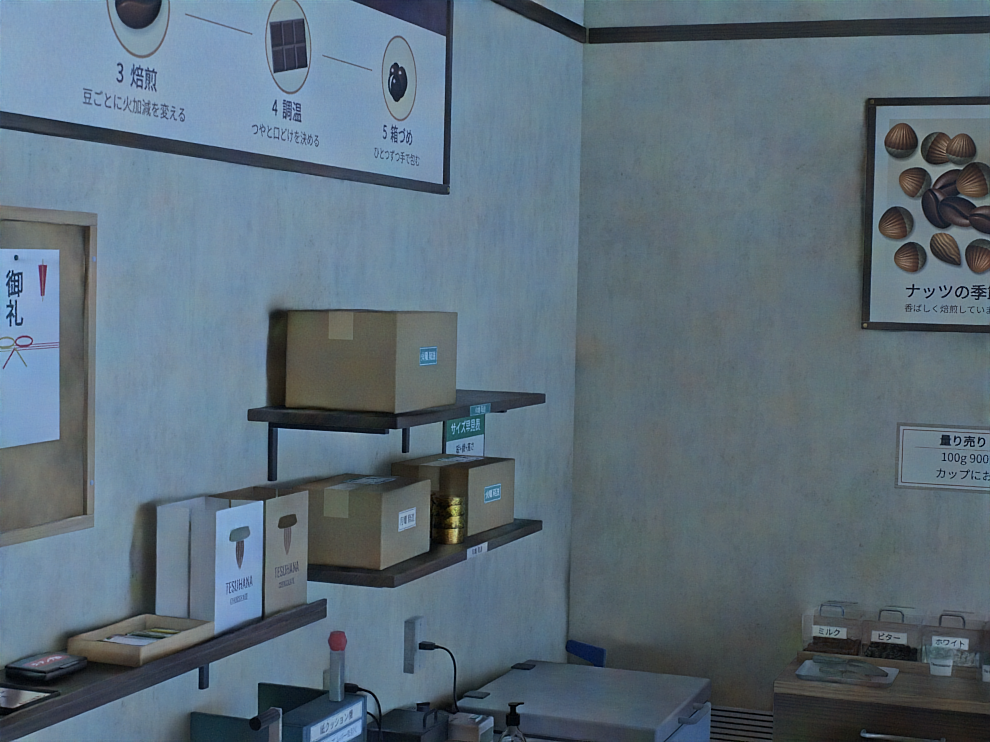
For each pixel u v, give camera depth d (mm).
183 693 2813
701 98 4599
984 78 4325
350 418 2907
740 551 4612
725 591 4631
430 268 3745
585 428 4760
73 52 2422
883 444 4459
